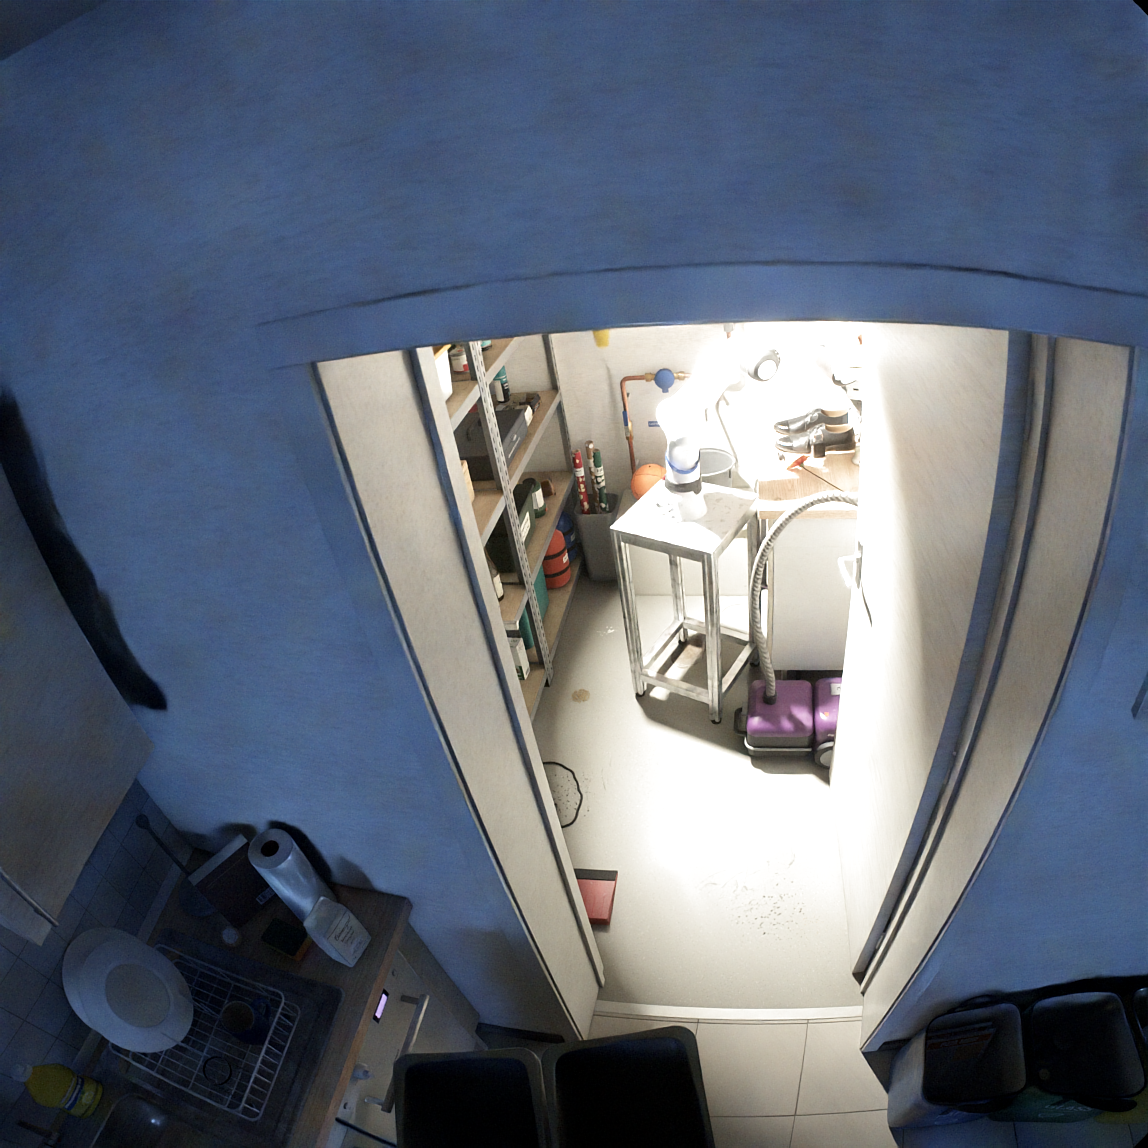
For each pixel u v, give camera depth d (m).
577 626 3.478
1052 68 0.389
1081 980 1.254
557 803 2.674
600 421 3.430
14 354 0.778
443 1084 1.218
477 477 2.731
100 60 0.517
